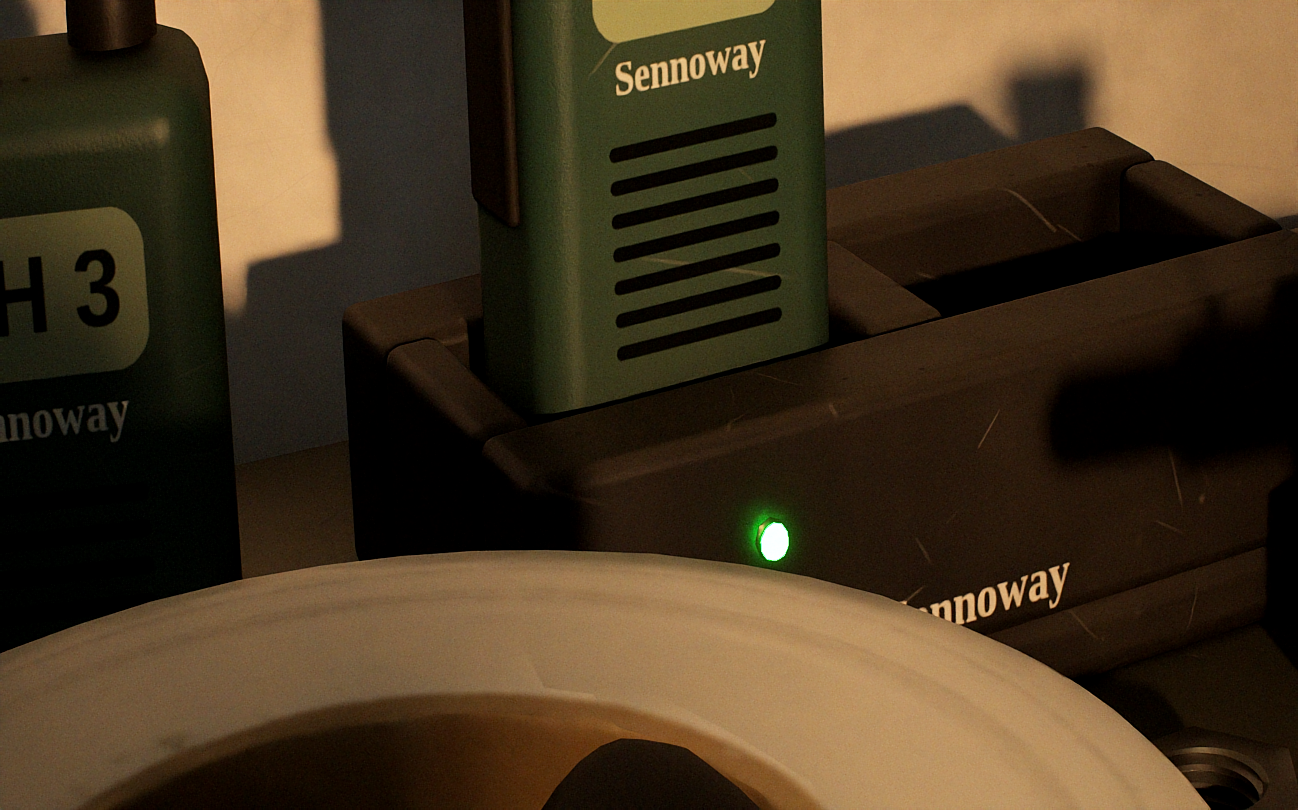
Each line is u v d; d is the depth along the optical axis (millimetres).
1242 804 531
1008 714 322
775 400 560
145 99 476
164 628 349
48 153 474
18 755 324
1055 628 589
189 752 323
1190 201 636
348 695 332
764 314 577
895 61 772
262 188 719
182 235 481
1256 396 598
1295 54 814
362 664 338
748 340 577
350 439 615
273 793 327
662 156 562
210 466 491
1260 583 608
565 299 561
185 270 482
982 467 574
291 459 706
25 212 476
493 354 583
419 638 343
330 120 722
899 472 566
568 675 333
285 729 327
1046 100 789
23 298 478
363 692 332
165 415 486
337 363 735
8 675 341
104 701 334
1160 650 602
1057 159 660
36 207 476
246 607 353
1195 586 602
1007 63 783
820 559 563
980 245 645
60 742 326
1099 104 795
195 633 347
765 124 569
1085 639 592
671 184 564
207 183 484
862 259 634
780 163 573
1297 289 598
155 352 484
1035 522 582
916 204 641
